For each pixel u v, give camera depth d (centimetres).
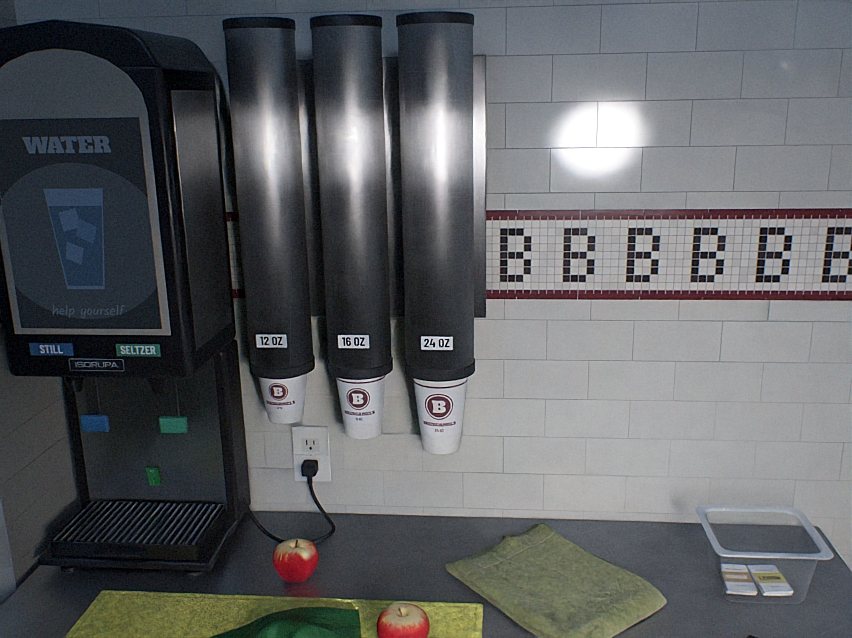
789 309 142.4
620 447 151.8
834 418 146.8
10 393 139.6
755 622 124.2
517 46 134.8
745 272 141.0
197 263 129.5
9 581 141.3
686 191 138.6
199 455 148.2
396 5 134.8
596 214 140.5
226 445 147.3
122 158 119.0
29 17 140.4
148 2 138.1
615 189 139.6
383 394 140.0
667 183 138.5
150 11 138.4
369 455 156.6
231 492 149.8
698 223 139.5
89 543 137.8
